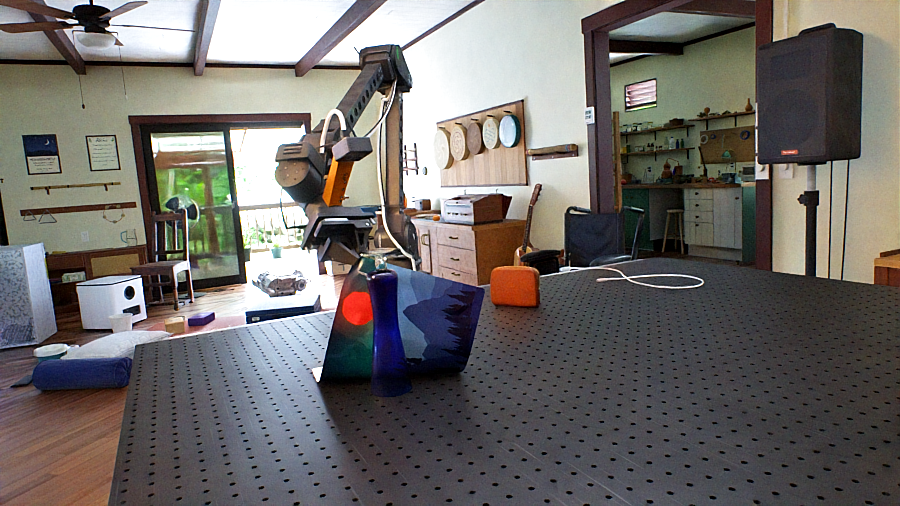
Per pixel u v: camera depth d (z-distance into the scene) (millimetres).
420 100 6573
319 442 690
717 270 1568
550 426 691
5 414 3410
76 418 3272
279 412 790
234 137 9429
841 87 2088
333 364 861
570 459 610
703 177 7049
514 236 4789
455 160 5908
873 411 673
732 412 696
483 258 4679
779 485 536
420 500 552
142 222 6864
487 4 5036
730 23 6792
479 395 802
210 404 837
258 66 7258
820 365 828
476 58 5317
